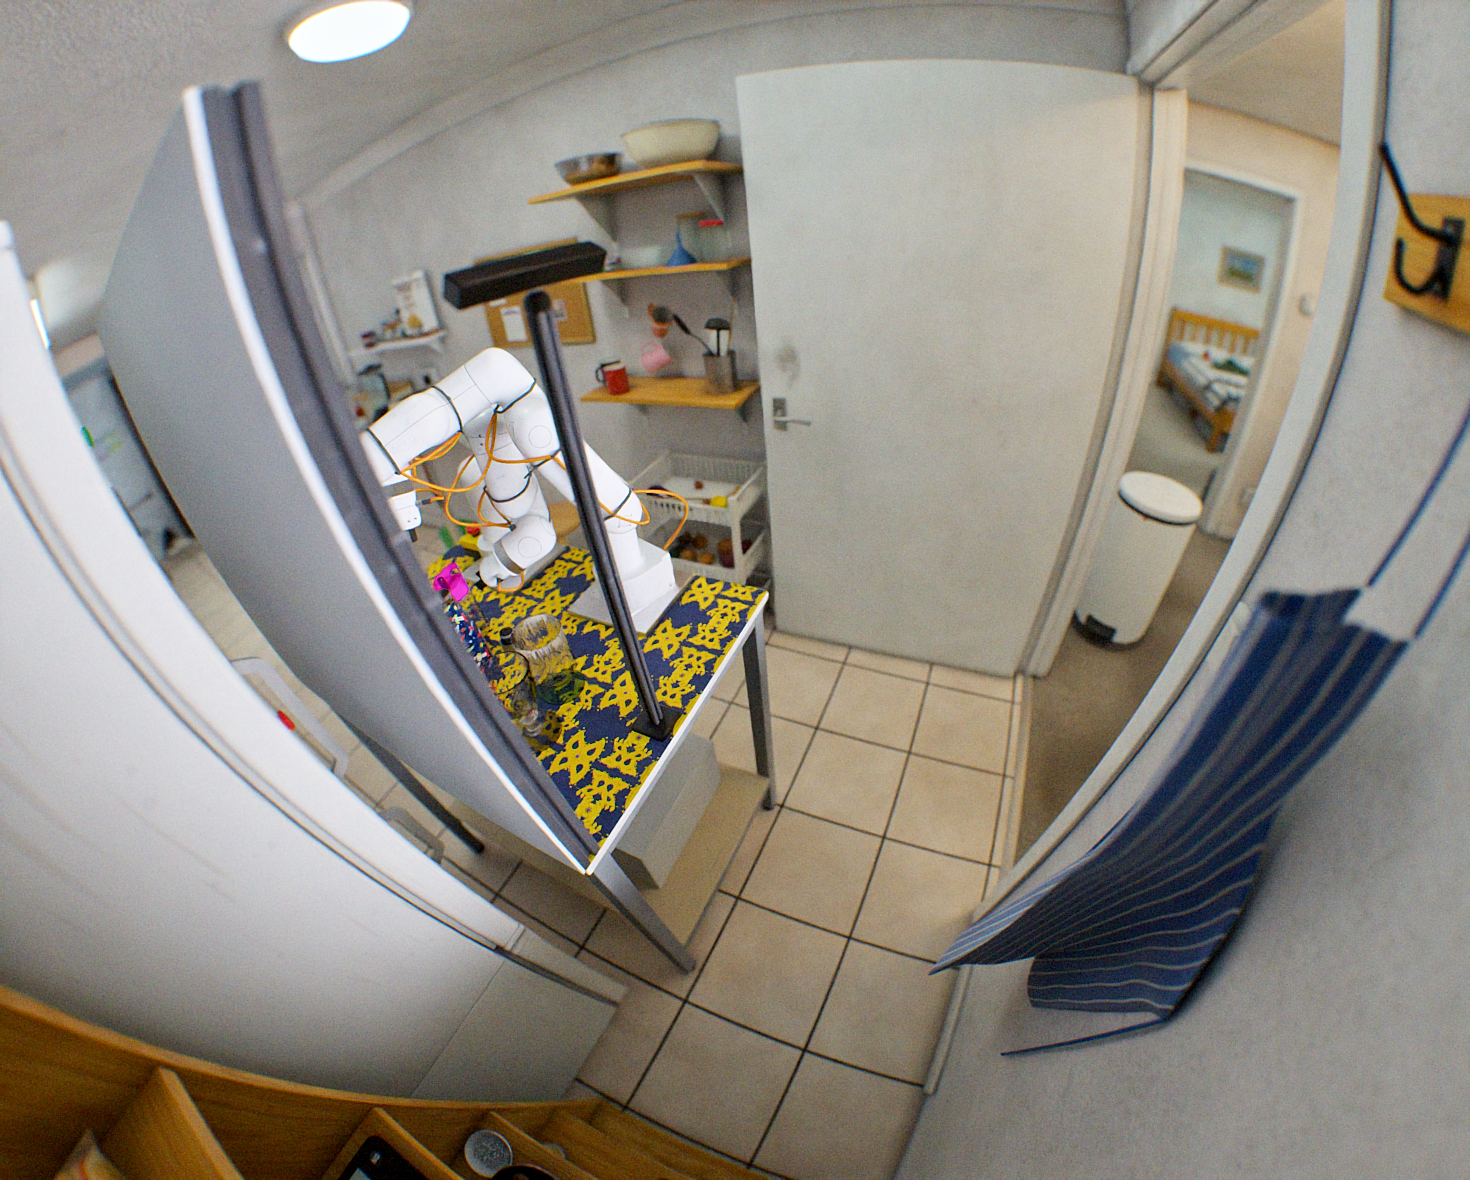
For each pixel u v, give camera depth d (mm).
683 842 1291
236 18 373
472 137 1505
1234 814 279
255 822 329
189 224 164
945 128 955
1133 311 1064
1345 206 208
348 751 1847
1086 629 2068
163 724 255
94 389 2649
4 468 135
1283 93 854
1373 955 128
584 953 1256
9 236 88
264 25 445
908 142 1010
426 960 525
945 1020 1027
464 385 686
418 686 394
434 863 542
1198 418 3885
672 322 1742
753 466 1989
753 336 1661
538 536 914
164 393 343
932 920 1263
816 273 1317
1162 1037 293
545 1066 810
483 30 883
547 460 712
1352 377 257
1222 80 995
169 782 257
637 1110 902
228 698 309
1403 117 110
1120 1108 280
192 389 287
